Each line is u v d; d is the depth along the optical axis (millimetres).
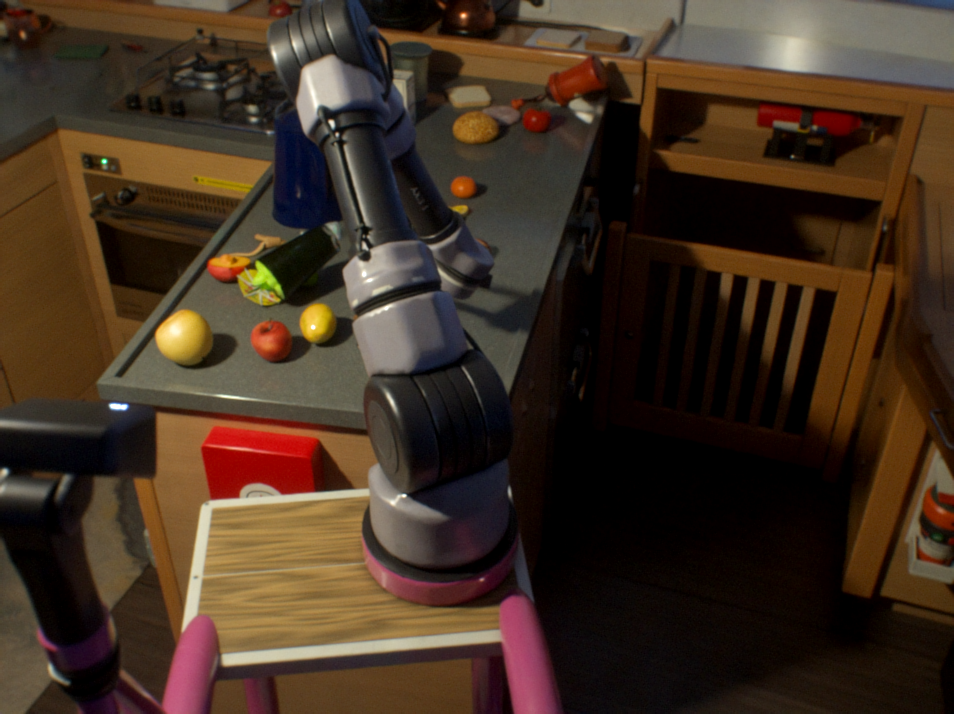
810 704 2148
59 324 2624
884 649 2265
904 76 2486
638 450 2831
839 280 2403
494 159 2248
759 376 2628
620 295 2638
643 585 2423
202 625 1062
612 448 2838
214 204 2425
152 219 2498
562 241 1943
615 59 2523
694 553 2508
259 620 1077
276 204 1991
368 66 1098
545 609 2364
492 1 2963
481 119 2308
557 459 2451
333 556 1153
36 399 717
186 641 1036
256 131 2373
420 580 1071
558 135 2357
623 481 2726
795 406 3973
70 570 669
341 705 1928
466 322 1704
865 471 2330
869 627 2316
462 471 1032
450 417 997
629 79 2545
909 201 2336
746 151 2714
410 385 1004
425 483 1015
